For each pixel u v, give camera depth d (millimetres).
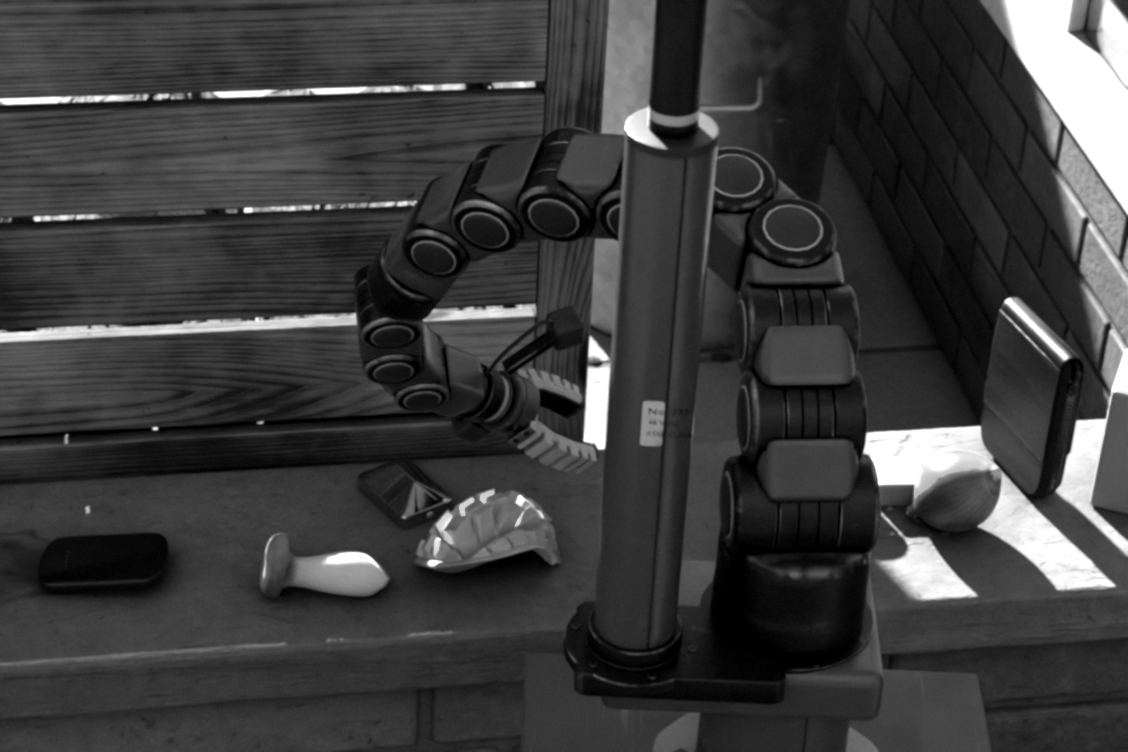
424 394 1866
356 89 4027
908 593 2093
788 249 1550
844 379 1518
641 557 1494
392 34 2000
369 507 2162
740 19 3117
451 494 2183
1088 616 2122
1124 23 3011
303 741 2095
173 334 2126
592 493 2193
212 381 2158
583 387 2225
